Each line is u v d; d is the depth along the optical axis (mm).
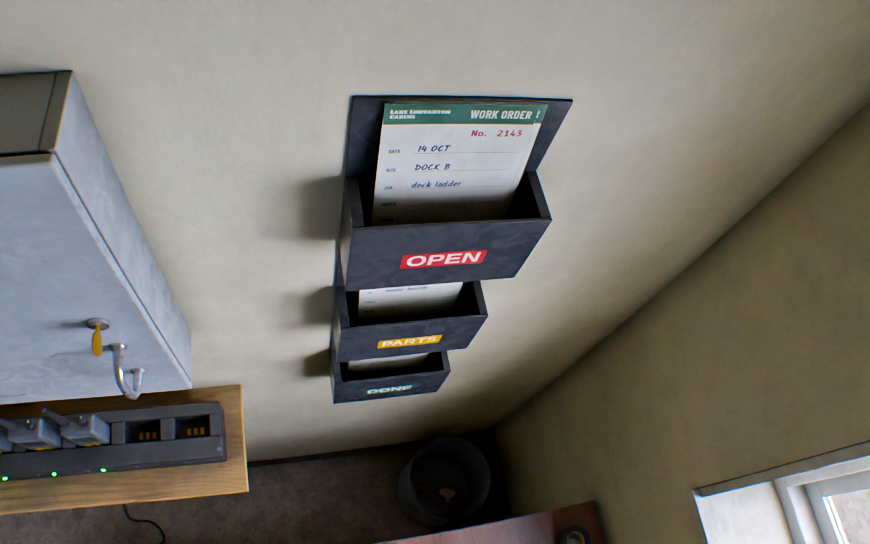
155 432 953
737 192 714
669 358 987
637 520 1105
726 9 422
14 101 342
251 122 453
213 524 1723
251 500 1783
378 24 390
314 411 1311
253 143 476
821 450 666
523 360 1236
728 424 841
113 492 907
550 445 1507
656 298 1014
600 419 1240
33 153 329
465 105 473
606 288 939
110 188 449
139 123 425
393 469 1923
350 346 775
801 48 475
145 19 343
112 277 462
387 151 498
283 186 539
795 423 709
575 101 503
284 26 375
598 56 454
